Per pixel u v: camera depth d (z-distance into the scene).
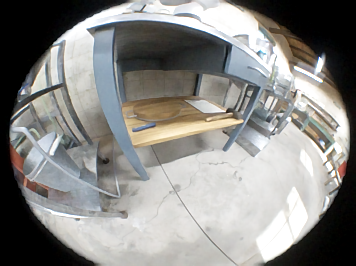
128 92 0.719
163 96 0.906
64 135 0.538
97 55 0.086
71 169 0.254
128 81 0.643
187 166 0.717
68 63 0.205
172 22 0.066
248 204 0.450
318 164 0.610
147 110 0.469
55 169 0.157
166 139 0.394
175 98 0.831
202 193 0.546
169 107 0.515
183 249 0.217
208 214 0.424
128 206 0.425
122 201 0.443
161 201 0.487
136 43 0.184
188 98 0.864
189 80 0.872
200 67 0.312
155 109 0.483
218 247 0.209
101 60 0.102
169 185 0.583
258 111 1.151
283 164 0.730
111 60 0.114
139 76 0.651
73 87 0.401
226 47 0.172
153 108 0.493
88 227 0.197
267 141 0.860
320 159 0.713
